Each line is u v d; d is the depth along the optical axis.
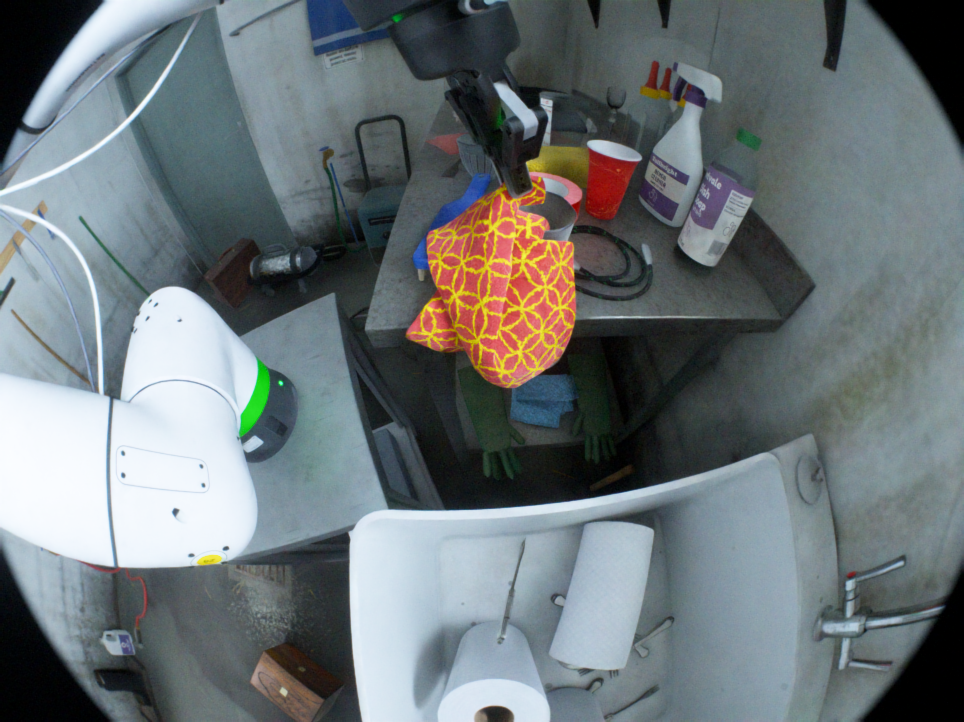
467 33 0.095
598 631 0.276
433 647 0.328
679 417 0.639
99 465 0.058
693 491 0.334
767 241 0.307
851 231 0.157
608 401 0.898
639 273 0.337
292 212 1.576
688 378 0.532
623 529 0.374
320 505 0.317
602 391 0.911
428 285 0.324
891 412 0.114
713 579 0.291
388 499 0.338
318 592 0.781
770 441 0.345
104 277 0.766
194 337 0.193
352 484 0.335
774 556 0.197
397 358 1.343
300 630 0.676
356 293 1.585
